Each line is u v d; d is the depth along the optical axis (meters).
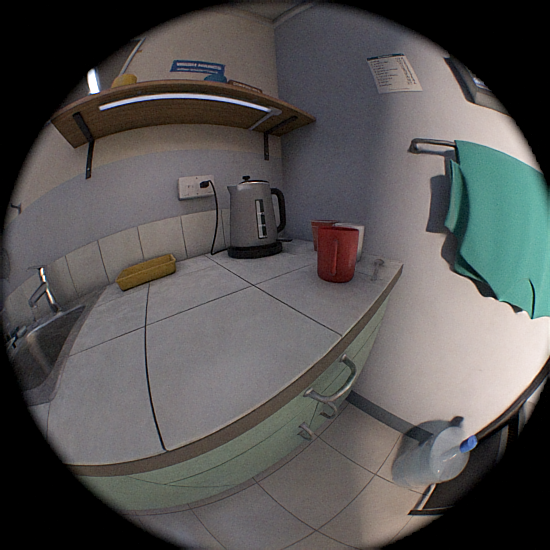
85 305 0.209
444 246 0.281
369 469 0.332
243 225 0.422
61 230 0.151
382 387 0.545
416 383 0.408
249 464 0.213
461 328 0.266
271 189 0.476
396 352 0.473
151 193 0.356
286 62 0.294
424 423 0.354
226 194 0.528
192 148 0.379
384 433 0.498
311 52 0.194
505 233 0.089
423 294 0.364
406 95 0.146
